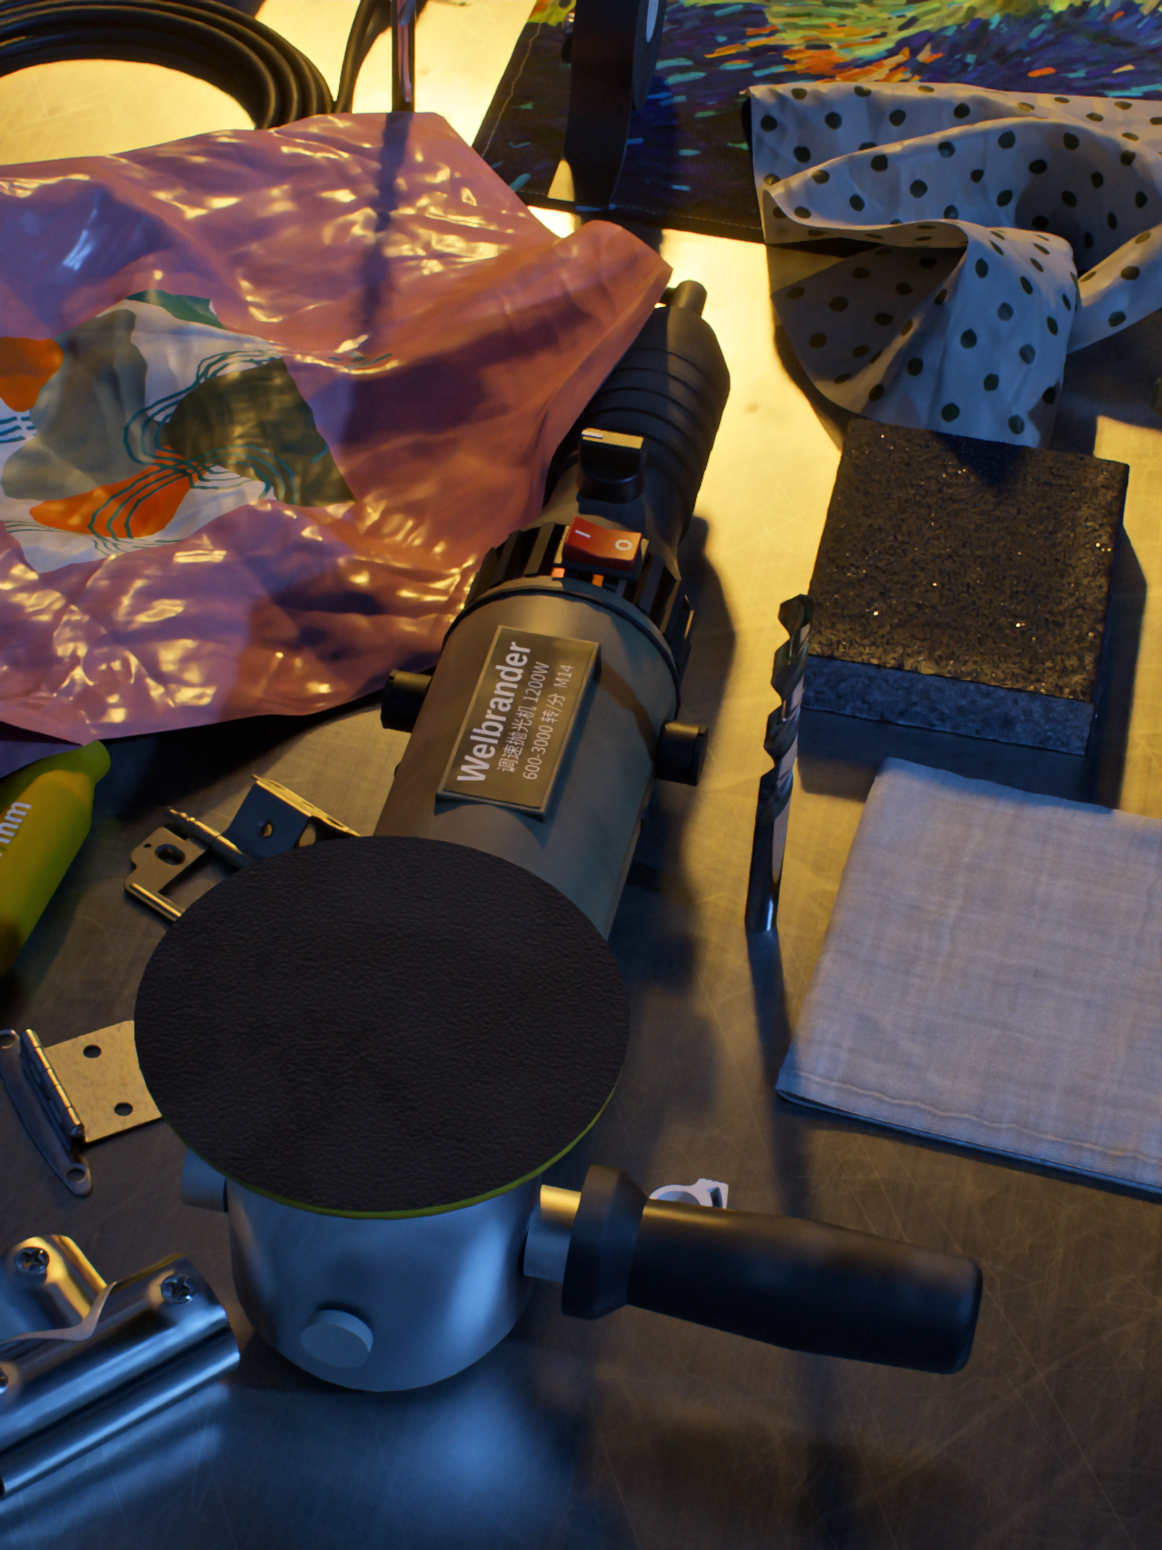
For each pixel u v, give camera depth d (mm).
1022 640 1031
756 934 967
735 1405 845
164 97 1282
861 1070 924
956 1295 799
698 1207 819
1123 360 1181
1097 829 998
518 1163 748
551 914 805
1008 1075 925
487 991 786
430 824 883
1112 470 1095
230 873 976
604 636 942
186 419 1112
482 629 947
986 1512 824
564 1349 856
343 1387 844
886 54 1324
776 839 939
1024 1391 852
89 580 1042
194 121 1270
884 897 973
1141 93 1310
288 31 1321
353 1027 776
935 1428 842
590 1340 858
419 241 1201
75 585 1040
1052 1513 825
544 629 938
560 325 1134
